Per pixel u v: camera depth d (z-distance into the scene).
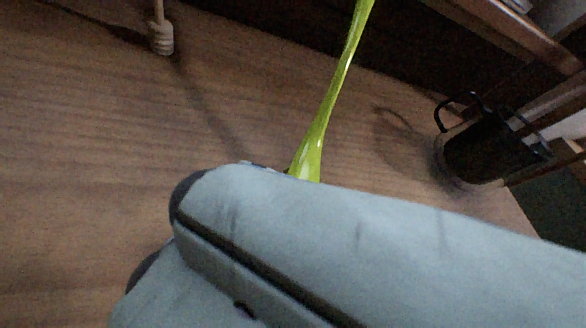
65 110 0.157
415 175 0.287
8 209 0.121
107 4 0.221
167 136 0.178
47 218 0.125
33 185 0.130
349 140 0.268
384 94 0.363
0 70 0.153
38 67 0.164
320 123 0.176
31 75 0.159
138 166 0.158
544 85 0.488
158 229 0.144
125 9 0.227
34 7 0.187
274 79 0.268
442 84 0.447
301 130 0.243
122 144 0.161
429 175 0.300
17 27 0.173
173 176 0.164
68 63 0.175
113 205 0.141
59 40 0.181
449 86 0.454
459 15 0.332
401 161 0.290
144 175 0.157
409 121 0.352
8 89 0.149
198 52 0.239
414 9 0.315
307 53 0.330
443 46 0.372
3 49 0.161
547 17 0.393
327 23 0.316
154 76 0.201
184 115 0.194
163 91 0.197
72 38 0.187
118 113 0.171
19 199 0.124
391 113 0.342
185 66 0.222
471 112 0.539
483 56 0.400
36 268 0.114
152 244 0.139
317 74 0.312
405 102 0.380
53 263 0.117
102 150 0.154
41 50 0.171
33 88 0.156
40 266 0.115
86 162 0.146
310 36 0.329
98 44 0.194
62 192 0.134
